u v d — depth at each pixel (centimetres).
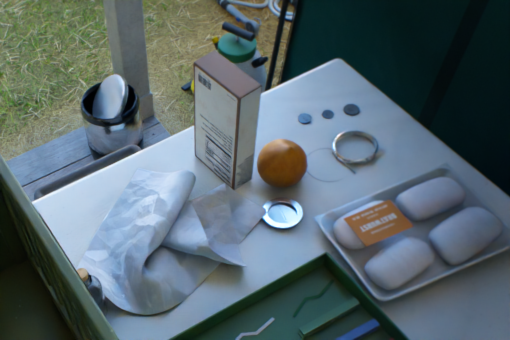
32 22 260.8
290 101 99.3
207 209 87.4
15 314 81.6
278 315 78.2
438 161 89.1
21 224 73.9
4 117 230.5
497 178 115.7
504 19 100.9
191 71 232.1
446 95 118.2
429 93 121.8
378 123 94.4
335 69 102.1
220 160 88.7
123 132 193.0
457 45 111.2
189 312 80.4
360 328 74.4
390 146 91.7
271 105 99.3
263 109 99.0
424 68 120.2
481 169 118.2
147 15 252.1
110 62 240.5
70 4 264.9
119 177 94.7
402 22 120.3
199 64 79.8
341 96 98.5
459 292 77.4
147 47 242.8
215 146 87.7
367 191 87.6
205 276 82.7
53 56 246.6
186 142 97.0
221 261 81.0
